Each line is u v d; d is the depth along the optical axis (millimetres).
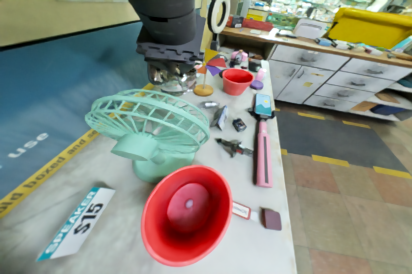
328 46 1162
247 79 512
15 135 183
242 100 491
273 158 330
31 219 200
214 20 520
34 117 196
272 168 310
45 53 186
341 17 1812
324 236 759
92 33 234
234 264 194
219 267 190
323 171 1059
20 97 176
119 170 265
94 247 188
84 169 258
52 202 217
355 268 680
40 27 171
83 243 189
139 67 376
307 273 646
